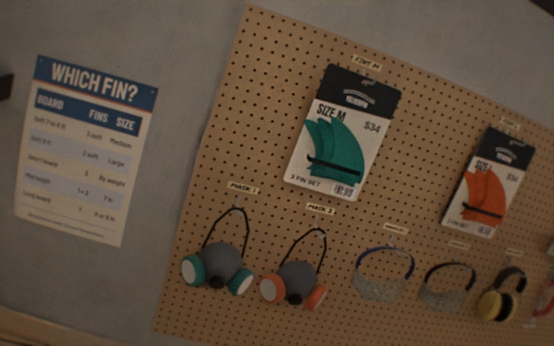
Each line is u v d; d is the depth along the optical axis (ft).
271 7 2.999
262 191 3.342
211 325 3.676
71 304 3.524
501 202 3.492
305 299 3.718
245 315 3.688
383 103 3.132
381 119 3.174
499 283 3.757
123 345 3.616
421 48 3.240
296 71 3.088
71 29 2.837
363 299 3.809
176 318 3.607
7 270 3.339
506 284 4.043
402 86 3.231
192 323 3.644
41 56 2.849
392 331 3.991
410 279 3.815
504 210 3.530
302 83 3.122
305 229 3.497
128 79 3.005
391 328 3.976
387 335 3.998
